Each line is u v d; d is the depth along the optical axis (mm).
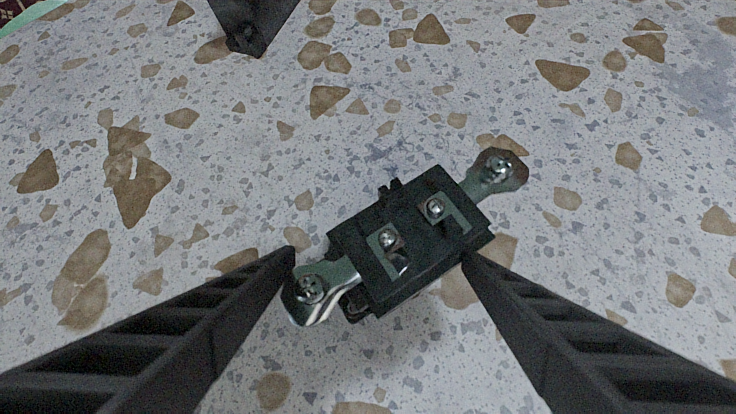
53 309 206
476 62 270
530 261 196
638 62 256
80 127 273
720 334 172
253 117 263
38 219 236
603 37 271
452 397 169
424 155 235
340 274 119
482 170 133
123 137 264
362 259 120
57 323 202
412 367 176
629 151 223
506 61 268
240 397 177
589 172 219
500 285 93
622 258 193
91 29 331
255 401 175
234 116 265
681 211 202
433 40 285
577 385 56
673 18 274
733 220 197
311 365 181
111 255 219
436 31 290
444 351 178
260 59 292
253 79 282
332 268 121
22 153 265
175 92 282
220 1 263
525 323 74
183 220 227
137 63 303
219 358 72
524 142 233
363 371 177
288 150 246
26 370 54
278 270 113
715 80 243
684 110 234
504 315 86
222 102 273
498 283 94
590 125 235
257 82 280
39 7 1631
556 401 62
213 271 209
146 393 51
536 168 223
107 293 208
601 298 184
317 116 258
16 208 242
